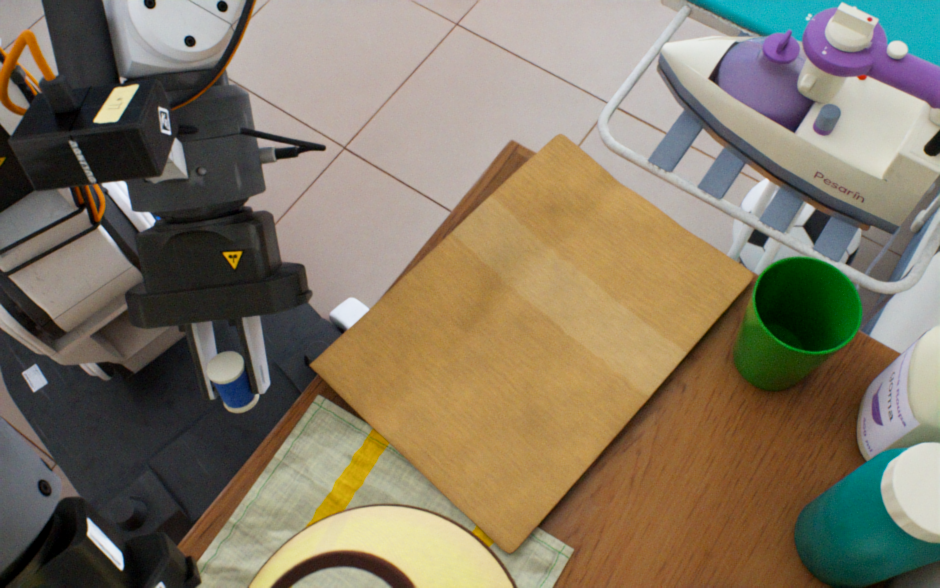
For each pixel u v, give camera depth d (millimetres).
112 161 437
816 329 664
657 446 660
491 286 713
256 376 613
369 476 653
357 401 669
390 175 1786
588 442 654
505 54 1919
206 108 546
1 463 366
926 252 736
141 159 437
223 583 621
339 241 1719
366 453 661
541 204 742
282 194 1770
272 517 641
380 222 1736
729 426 666
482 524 630
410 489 648
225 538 635
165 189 549
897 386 590
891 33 822
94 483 1342
